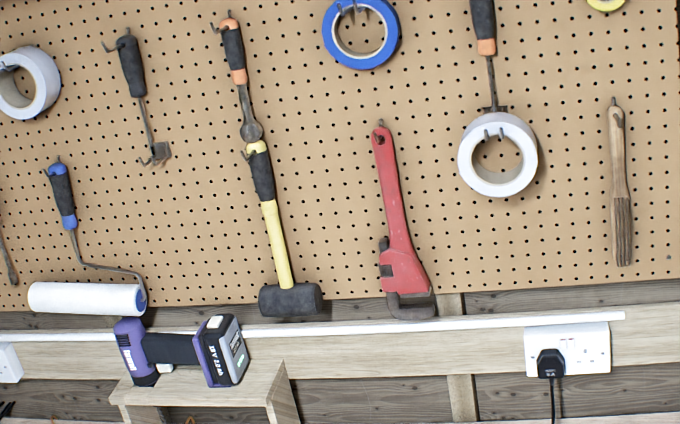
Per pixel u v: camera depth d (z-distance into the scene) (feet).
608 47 3.880
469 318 4.745
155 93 4.469
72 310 5.024
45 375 5.653
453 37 4.017
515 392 5.138
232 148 4.524
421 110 4.216
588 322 4.600
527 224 4.375
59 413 6.068
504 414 5.231
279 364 5.078
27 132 4.746
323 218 4.602
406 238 4.434
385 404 5.379
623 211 4.114
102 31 4.367
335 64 4.199
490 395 5.185
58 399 6.001
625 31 3.828
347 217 4.570
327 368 5.102
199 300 5.023
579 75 3.970
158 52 4.359
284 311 4.691
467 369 4.902
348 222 4.582
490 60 4.030
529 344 4.610
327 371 5.113
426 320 4.809
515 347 4.769
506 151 4.221
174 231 4.838
